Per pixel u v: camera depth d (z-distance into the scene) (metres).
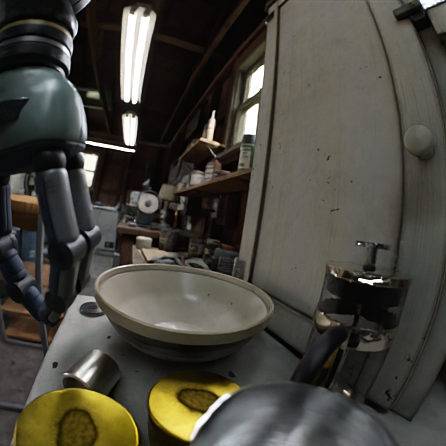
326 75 0.274
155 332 0.150
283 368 0.224
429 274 0.126
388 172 0.184
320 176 0.279
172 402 0.107
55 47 0.076
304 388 0.077
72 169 0.105
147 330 0.151
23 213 0.894
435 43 0.111
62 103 0.081
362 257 0.203
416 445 0.065
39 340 0.918
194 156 1.771
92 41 1.426
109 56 2.568
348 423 0.058
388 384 0.126
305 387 0.077
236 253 0.806
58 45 0.076
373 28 0.179
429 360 0.109
